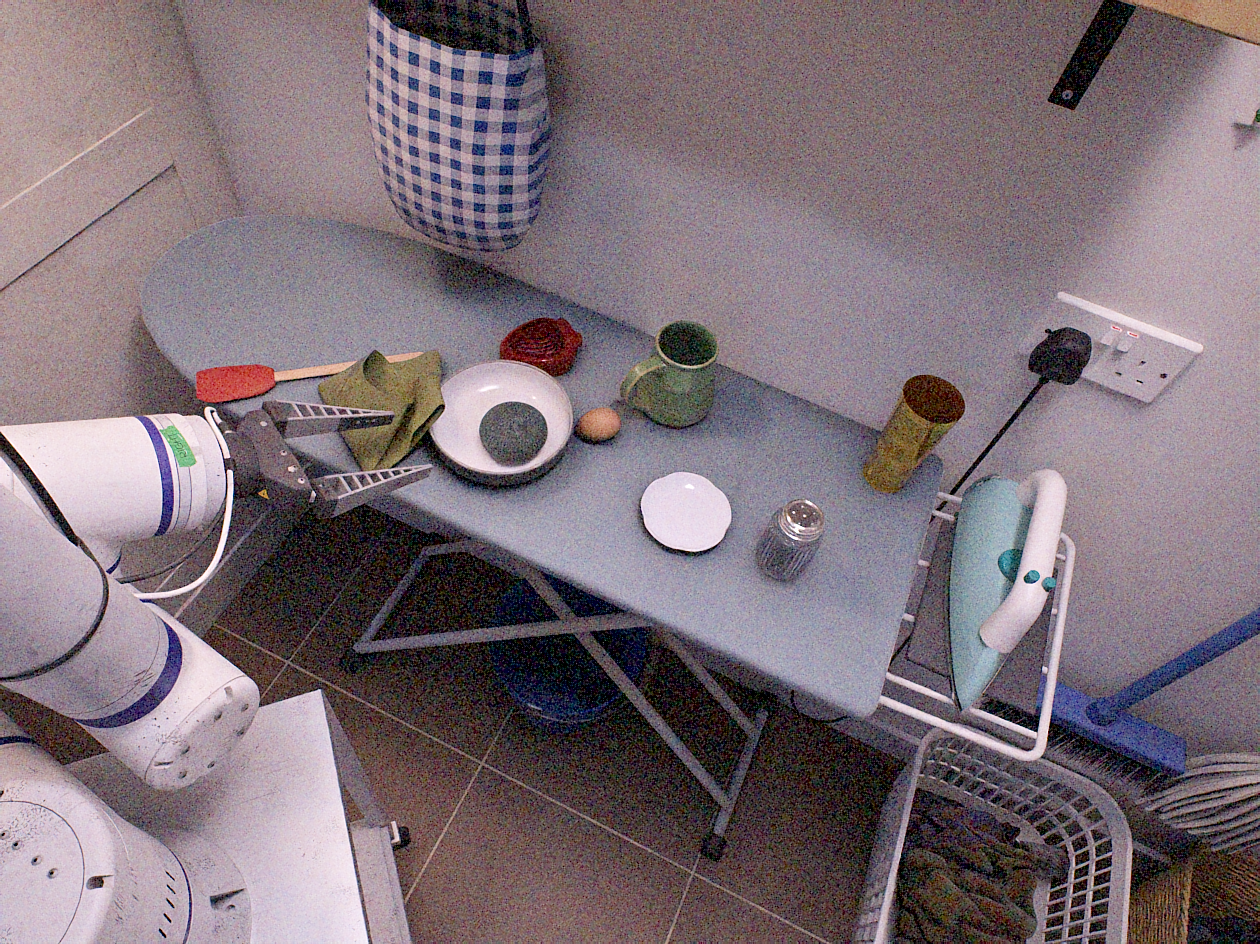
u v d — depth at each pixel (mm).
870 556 983
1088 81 702
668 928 1525
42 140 983
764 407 1093
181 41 1103
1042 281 854
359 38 992
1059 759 1512
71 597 490
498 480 947
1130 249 793
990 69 730
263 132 1182
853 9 741
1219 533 992
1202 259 772
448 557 1893
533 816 1606
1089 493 1031
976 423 1025
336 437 991
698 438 1052
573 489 988
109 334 1193
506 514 959
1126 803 1526
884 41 750
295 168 1210
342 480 782
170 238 1224
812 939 1542
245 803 850
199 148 1197
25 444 608
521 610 1658
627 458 1022
